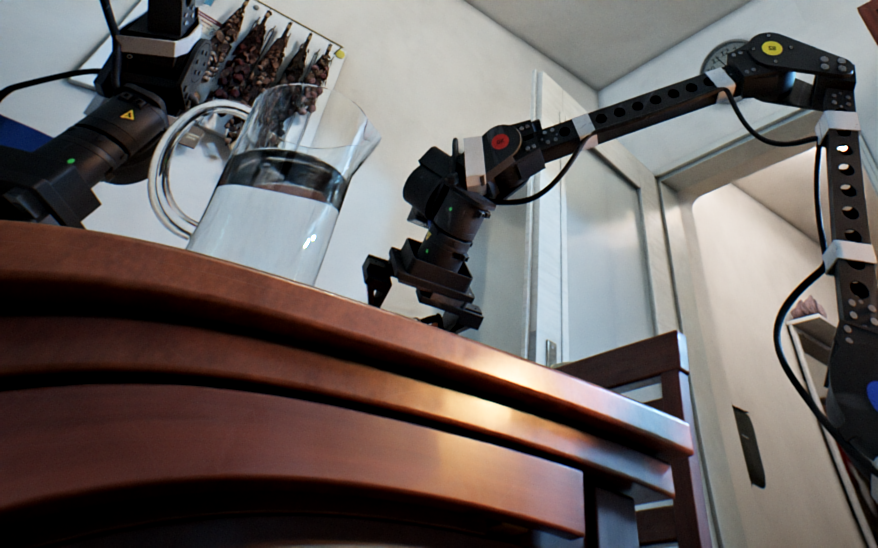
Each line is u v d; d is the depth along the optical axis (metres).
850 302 0.601
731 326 2.948
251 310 0.391
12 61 1.446
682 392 0.928
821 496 2.782
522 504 0.482
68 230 0.355
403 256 0.737
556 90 2.147
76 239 0.355
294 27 1.979
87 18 1.579
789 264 3.794
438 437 0.457
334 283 1.650
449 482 0.449
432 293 0.715
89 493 0.345
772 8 2.643
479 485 0.464
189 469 0.364
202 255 0.387
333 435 0.411
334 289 1.642
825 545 2.644
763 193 3.886
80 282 0.350
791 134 2.345
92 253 0.356
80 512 0.365
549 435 0.525
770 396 2.880
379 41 2.244
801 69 0.785
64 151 0.599
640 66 3.074
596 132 0.785
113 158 0.621
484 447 0.478
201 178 1.553
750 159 2.497
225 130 1.638
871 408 0.527
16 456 0.337
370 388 0.438
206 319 0.394
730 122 2.471
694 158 2.494
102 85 0.659
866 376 0.541
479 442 0.477
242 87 1.681
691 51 2.863
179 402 0.370
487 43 2.726
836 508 2.820
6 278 0.338
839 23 2.354
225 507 0.394
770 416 2.799
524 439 0.506
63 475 0.342
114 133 0.622
